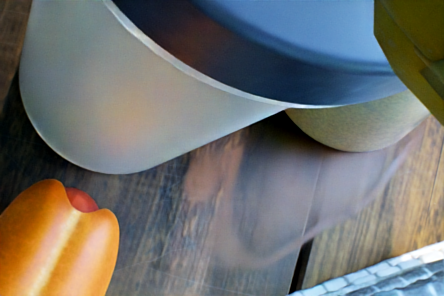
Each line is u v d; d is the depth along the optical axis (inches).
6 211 11.46
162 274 12.81
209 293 12.99
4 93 12.52
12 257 11.03
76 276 11.25
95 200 12.68
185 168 13.22
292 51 5.33
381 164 14.32
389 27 2.38
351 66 5.45
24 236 11.16
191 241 13.04
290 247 13.51
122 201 12.81
